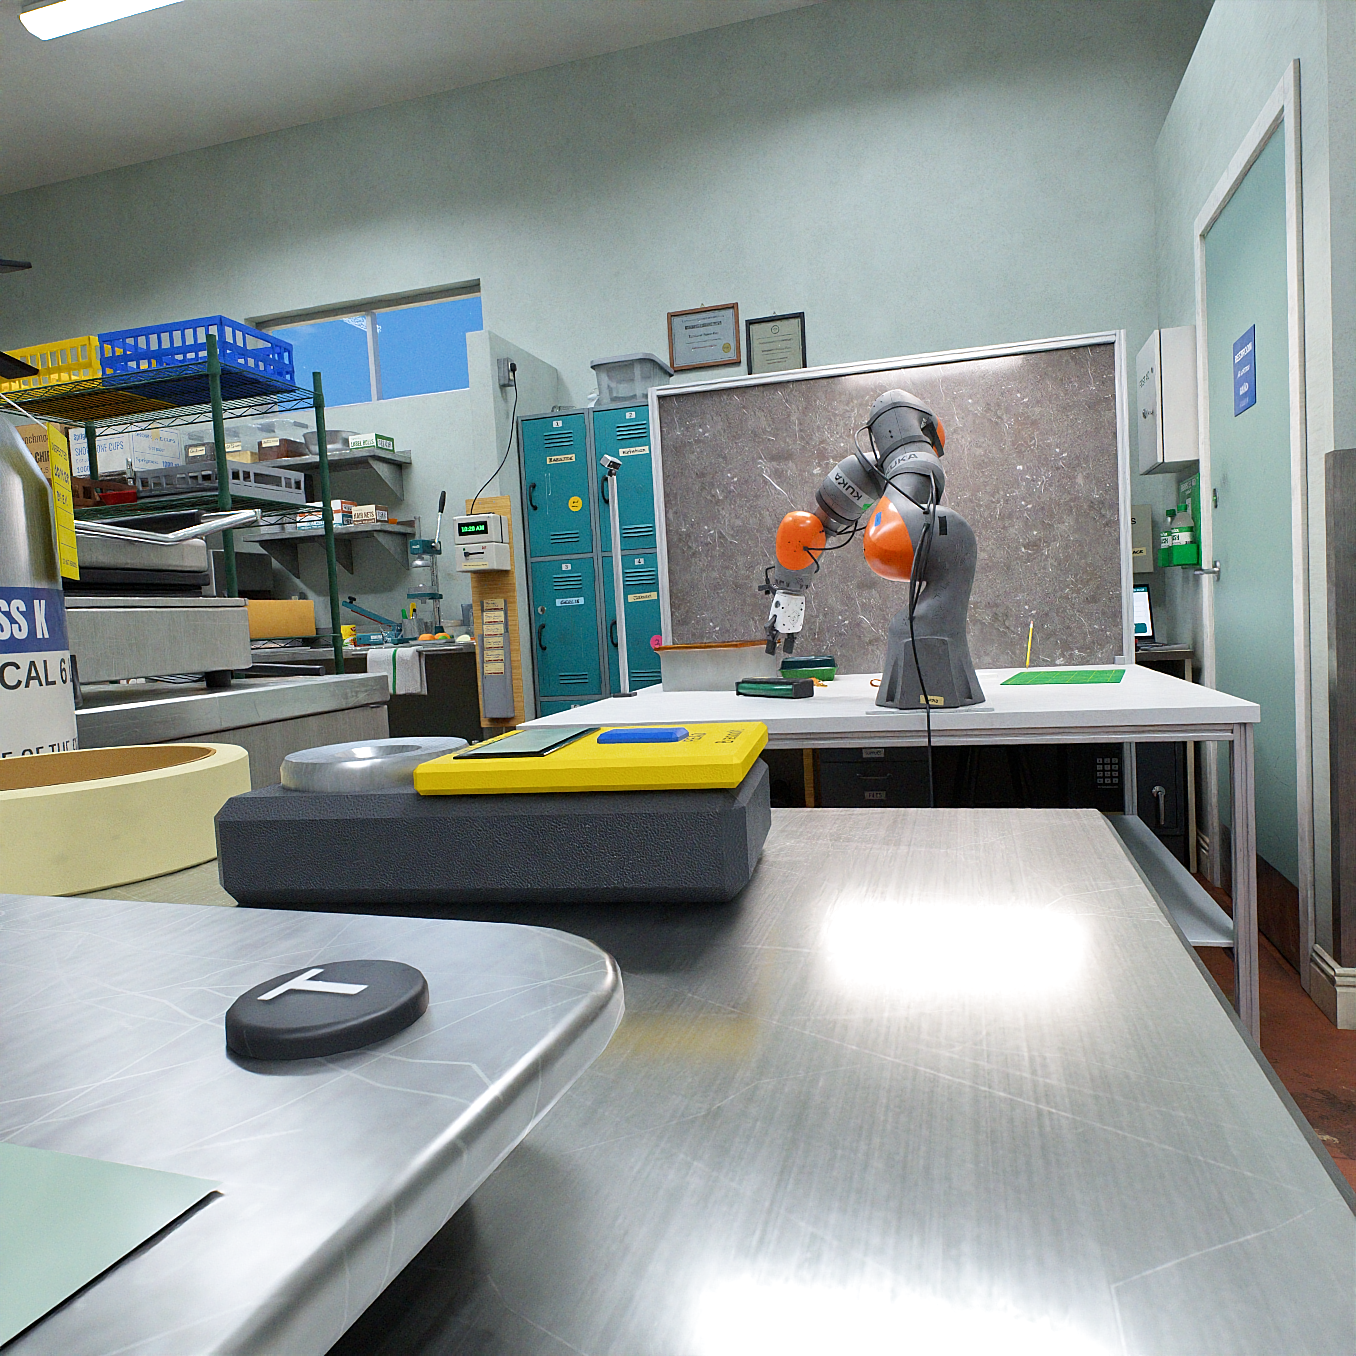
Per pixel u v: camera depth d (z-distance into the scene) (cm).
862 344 395.8
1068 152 369.3
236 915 12.6
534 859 18.2
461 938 11.2
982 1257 7.9
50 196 505.3
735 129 403.8
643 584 380.4
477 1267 8.1
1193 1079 10.6
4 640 50.7
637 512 379.0
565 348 431.9
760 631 344.4
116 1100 7.6
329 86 430.1
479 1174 7.0
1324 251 199.8
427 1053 8.2
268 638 262.7
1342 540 199.6
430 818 18.5
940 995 13.2
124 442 452.2
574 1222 8.7
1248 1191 8.6
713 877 17.6
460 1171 6.8
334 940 11.3
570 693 392.6
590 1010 9.0
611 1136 10.1
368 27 389.9
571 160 424.7
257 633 264.6
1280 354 229.2
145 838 22.2
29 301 514.3
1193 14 354.4
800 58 394.4
